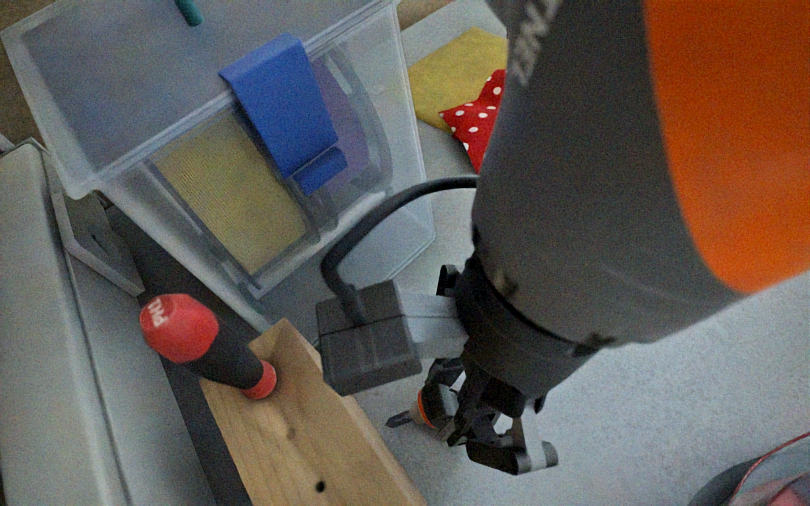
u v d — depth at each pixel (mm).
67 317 256
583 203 107
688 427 282
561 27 92
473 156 453
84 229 339
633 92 84
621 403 299
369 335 183
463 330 197
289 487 206
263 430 225
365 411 330
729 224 88
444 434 286
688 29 72
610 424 292
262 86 191
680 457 273
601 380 310
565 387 312
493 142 145
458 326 197
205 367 186
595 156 98
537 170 117
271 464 214
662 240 100
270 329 261
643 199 95
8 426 216
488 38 603
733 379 294
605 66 86
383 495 196
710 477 264
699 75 74
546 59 100
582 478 277
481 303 178
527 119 116
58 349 240
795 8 61
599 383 309
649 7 75
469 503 281
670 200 91
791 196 78
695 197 88
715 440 275
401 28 723
